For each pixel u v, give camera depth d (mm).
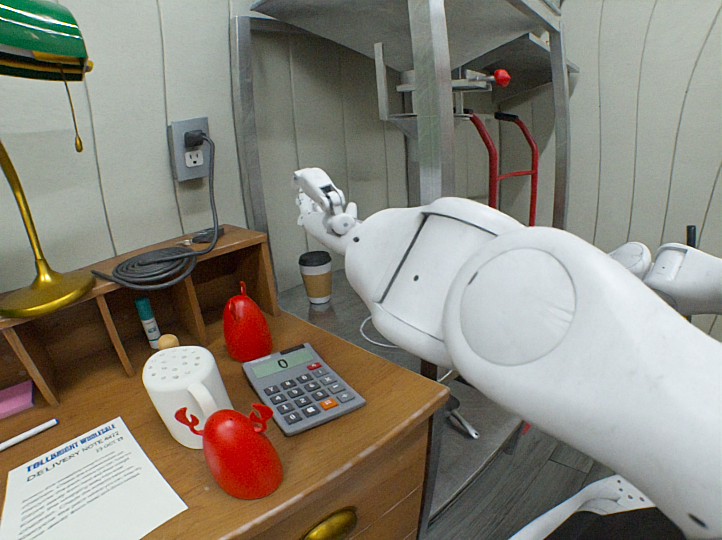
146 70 507
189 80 572
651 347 106
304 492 316
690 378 95
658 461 95
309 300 800
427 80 363
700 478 86
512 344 144
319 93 784
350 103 854
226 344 537
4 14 236
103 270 494
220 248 557
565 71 647
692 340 103
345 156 891
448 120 386
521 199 1450
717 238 919
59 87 423
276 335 610
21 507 271
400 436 405
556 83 665
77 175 482
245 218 750
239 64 595
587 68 1031
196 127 577
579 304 129
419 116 389
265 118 714
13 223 427
